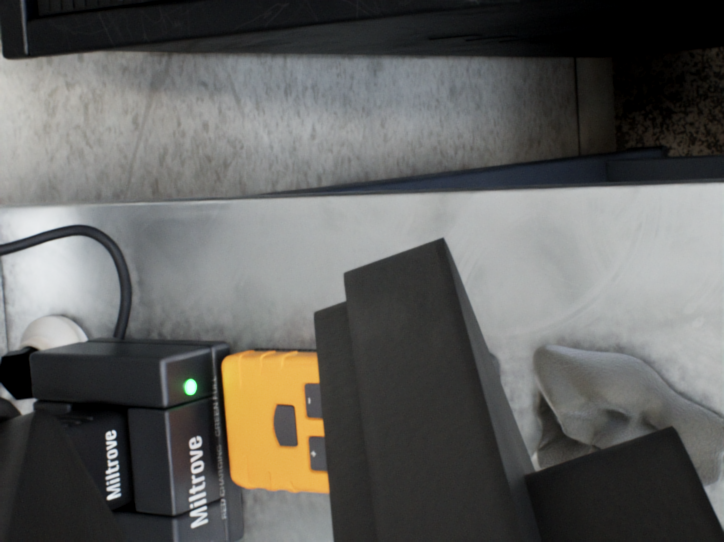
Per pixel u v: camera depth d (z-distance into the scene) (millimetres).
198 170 953
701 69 1441
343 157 1094
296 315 675
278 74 1026
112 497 664
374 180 1130
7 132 814
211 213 695
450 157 1228
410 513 53
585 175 1309
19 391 733
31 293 765
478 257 620
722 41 1175
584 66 1435
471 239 621
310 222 665
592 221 591
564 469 66
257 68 1005
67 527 71
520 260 610
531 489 65
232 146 982
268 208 677
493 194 613
